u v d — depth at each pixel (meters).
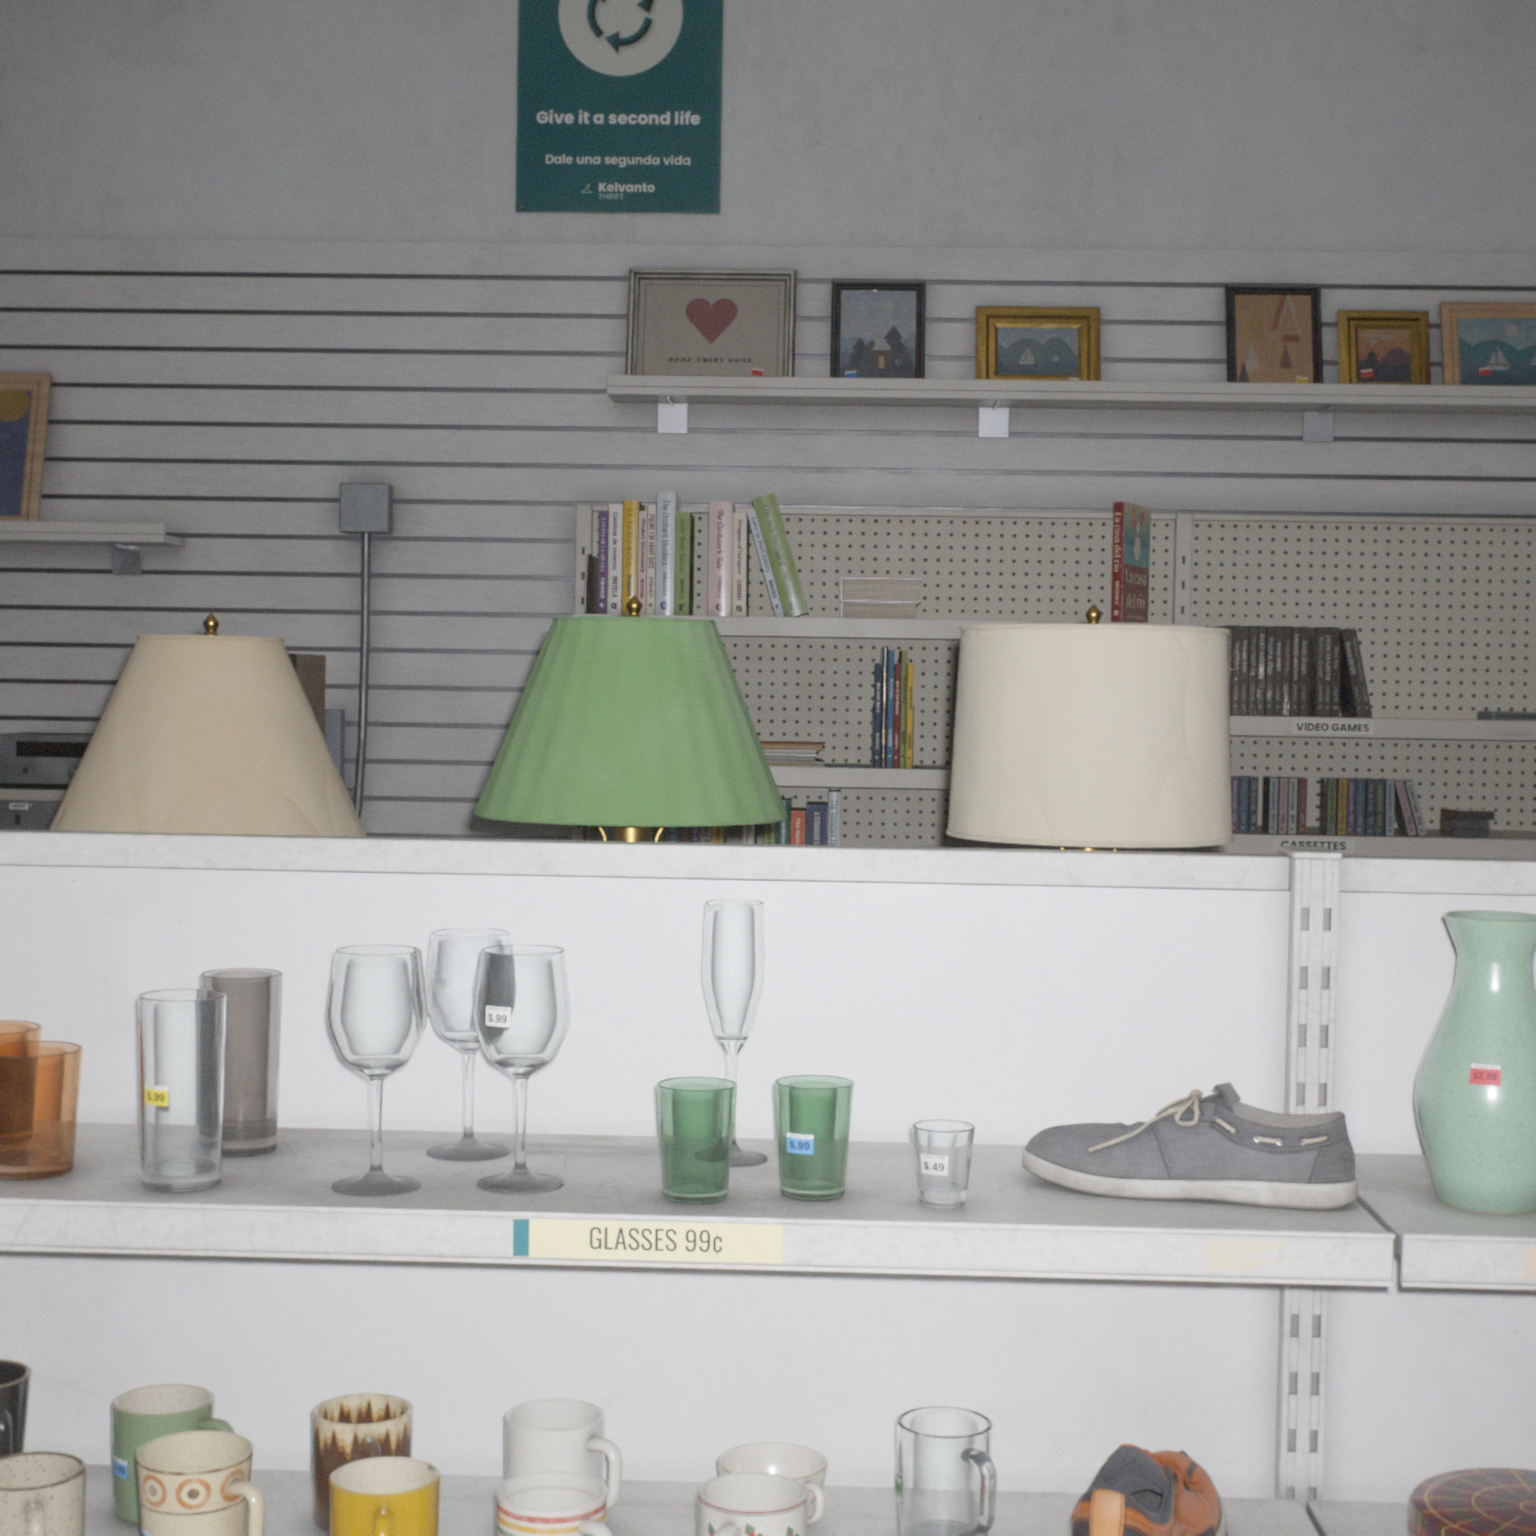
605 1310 1.953
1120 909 1.926
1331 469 4.423
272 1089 1.957
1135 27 4.426
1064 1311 1.939
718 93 4.453
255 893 1.951
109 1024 1.960
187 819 2.037
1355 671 4.093
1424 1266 1.604
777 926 1.936
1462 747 4.388
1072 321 4.413
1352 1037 1.922
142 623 4.516
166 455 4.503
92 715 4.526
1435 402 4.274
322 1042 1.954
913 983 1.934
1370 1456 1.934
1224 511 4.446
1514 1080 1.663
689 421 4.464
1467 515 4.430
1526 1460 1.930
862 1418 1.949
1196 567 4.394
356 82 4.483
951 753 4.423
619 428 4.482
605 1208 1.651
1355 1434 1.934
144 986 1.957
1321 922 1.901
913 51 4.442
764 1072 1.941
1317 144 4.421
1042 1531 1.827
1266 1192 1.688
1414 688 4.388
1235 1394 1.937
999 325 4.417
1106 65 4.430
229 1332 1.965
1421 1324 1.929
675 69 4.454
